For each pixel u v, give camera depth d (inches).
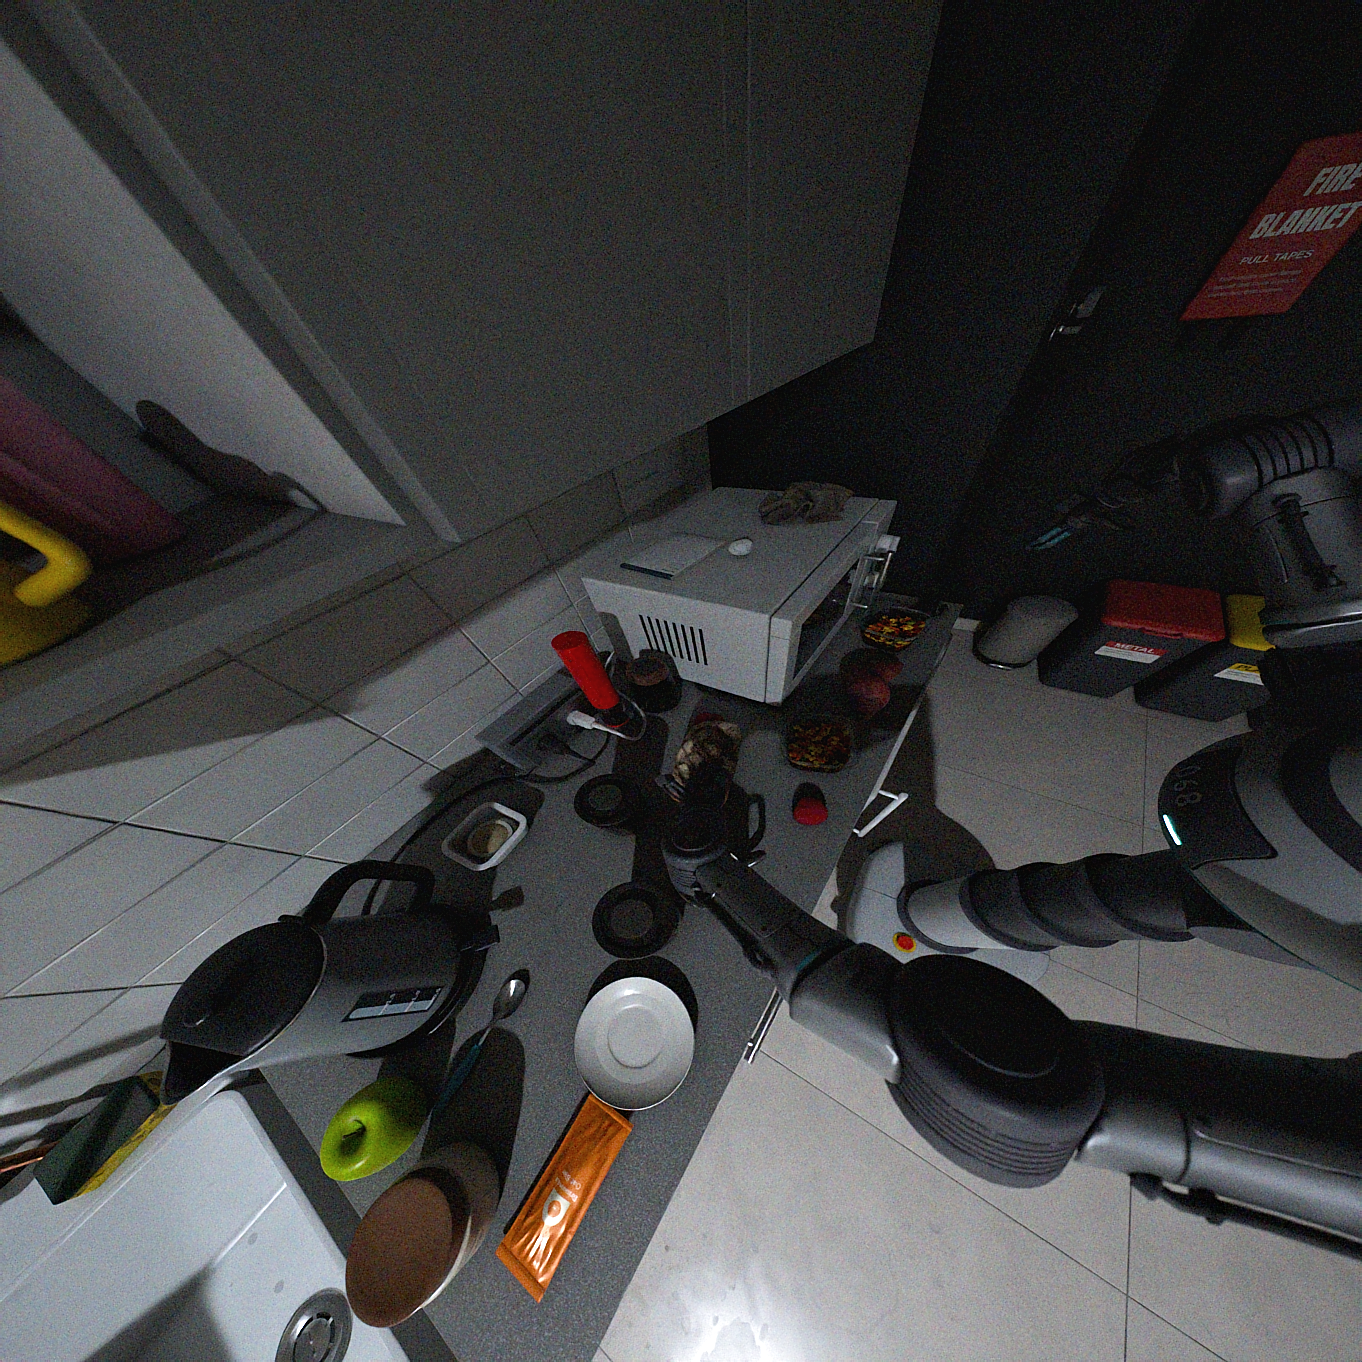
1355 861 9.28
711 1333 29.94
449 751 26.78
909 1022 8.10
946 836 52.65
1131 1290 29.21
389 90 5.91
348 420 7.73
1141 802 52.79
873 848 52.66
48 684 6.40
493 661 26.35
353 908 22.67
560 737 27.52
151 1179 17.92
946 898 31.28
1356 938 9.21
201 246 5.76
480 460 9.21
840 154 14.18
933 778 58.47
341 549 8.83
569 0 6.99
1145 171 29.30
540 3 6.73
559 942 20.27
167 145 4.84
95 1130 17.52
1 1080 16.21
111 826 15.47
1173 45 14.92
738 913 11.93
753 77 10.31
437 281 7.26
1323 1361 26.69
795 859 21.75
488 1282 13.44
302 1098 17.25
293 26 5.10
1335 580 12.42
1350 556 12.45
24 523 6.03
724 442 34.99
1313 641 13.32
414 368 7.55
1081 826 51.59
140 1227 18.41
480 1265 13.70
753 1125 36.93
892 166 17.06
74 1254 16.66
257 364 6.95
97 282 7.11
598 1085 16.07
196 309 6.49
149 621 7.45
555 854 23.50
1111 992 40.38
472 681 25.74
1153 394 44.33
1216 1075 7.35
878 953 10.06
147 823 16.25
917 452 29.11
